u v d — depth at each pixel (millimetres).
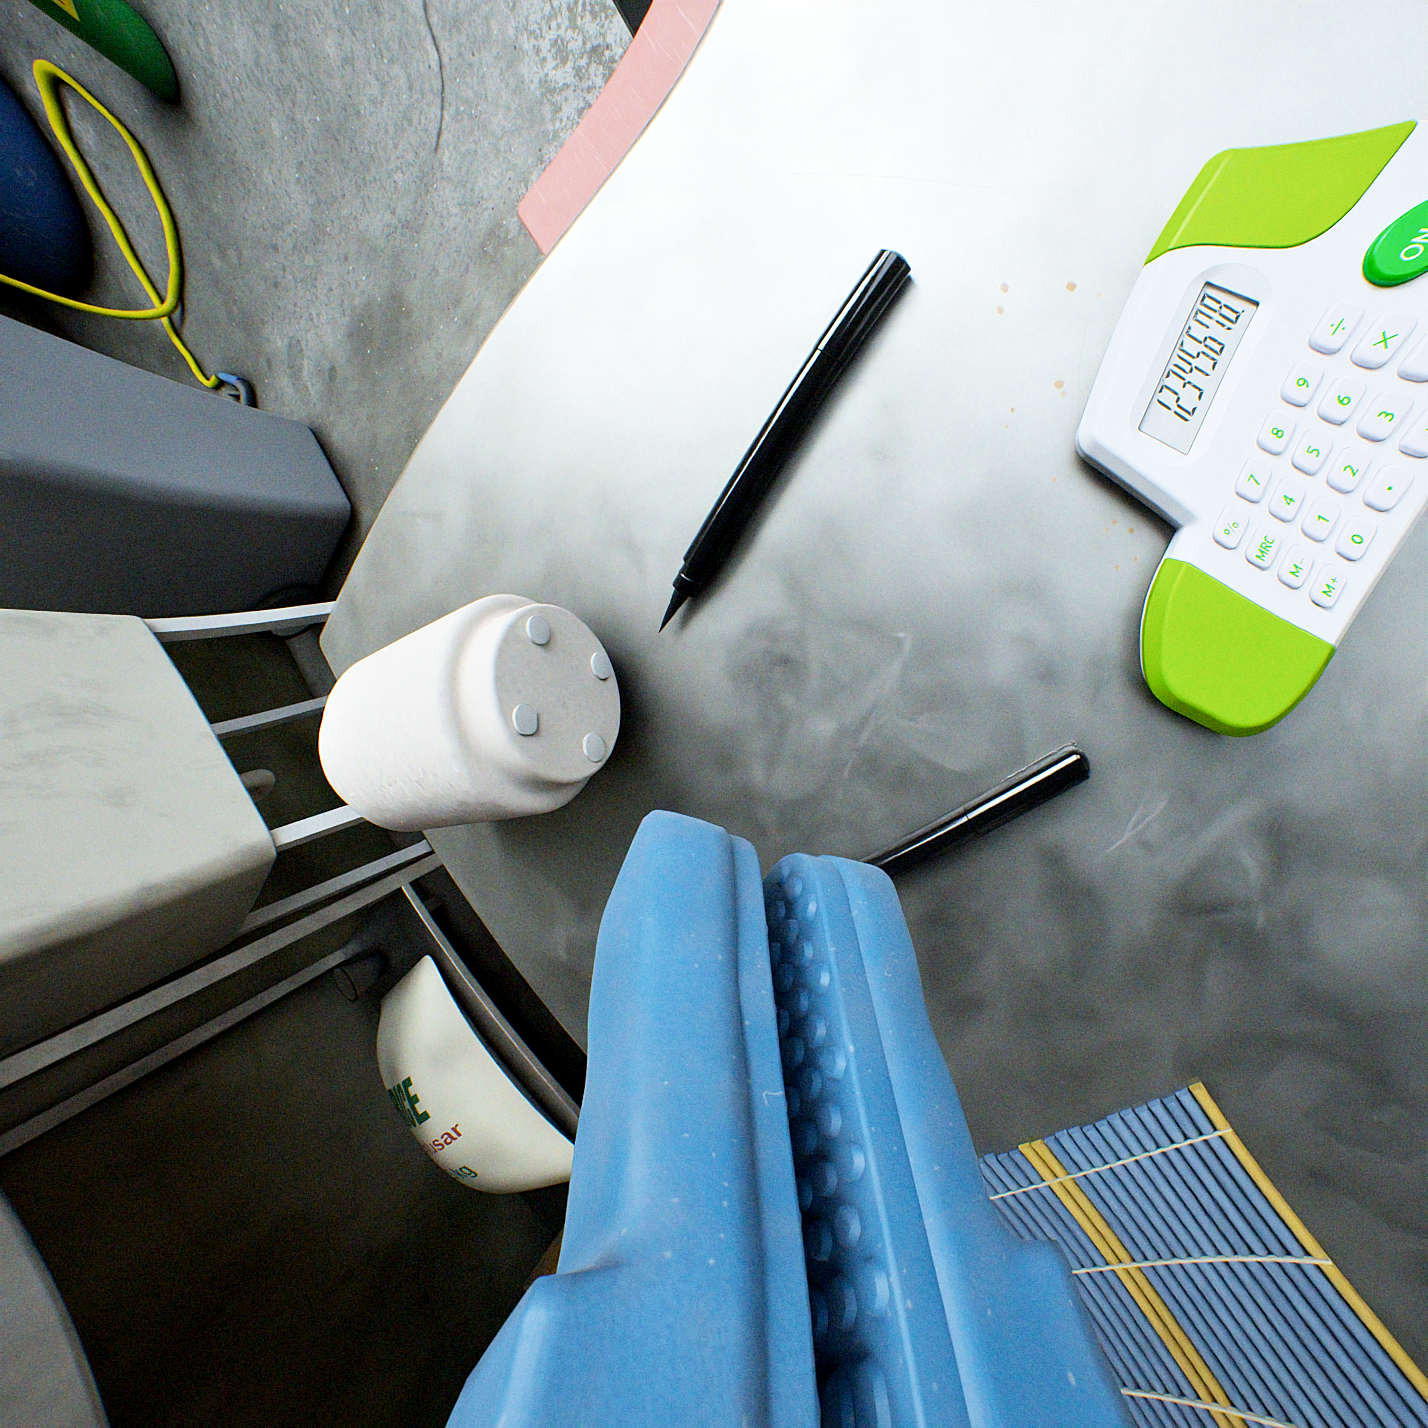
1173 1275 210
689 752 236
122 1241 841
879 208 173
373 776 192
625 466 222
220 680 1331
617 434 221
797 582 209
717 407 206
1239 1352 205
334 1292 917
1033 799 185
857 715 211
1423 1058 165
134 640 802
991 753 198
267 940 774
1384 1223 180
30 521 859
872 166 170
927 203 167
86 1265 824
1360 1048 171
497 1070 980
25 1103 852
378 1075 1118
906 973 54
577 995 291
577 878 271
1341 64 131
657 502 220
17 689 695
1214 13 136
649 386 212
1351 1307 188
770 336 194
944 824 198
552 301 219
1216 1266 201
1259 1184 188
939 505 188
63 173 1433
